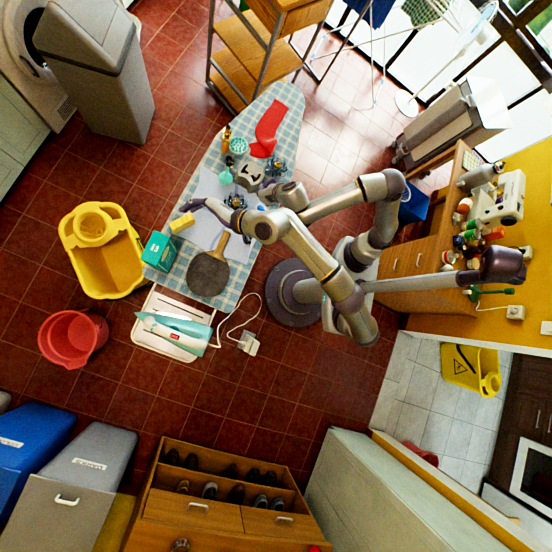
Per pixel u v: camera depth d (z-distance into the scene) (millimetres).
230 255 935
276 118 1048
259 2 1091
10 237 1355
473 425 2521
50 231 1431
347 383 2033
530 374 2561
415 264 1644
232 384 1729
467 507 1183
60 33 894
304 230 614
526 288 1387
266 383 1811
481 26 1761
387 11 1714
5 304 1320
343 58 2359
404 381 2235
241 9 1990
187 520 940
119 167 1599
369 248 1073
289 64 1575
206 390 1667
